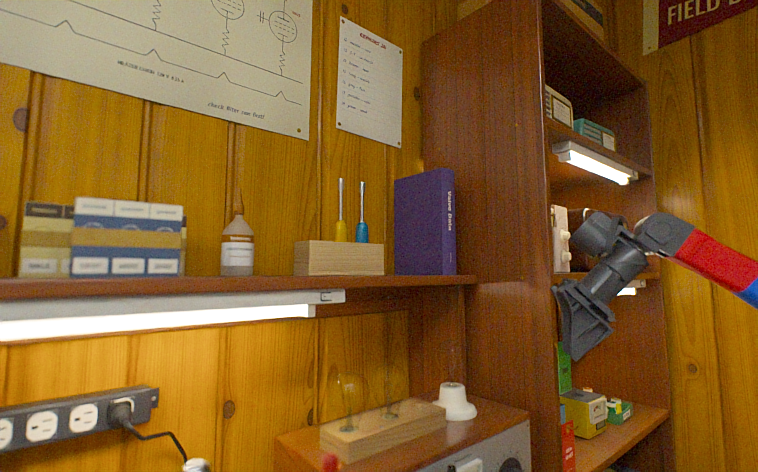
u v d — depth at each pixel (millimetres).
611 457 920
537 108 835
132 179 650
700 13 1269
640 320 1296
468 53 985
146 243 513
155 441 642
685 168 1277
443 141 1028
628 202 1346
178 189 695
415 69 1124
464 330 903
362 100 982
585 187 1457
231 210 754
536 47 846
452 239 878
